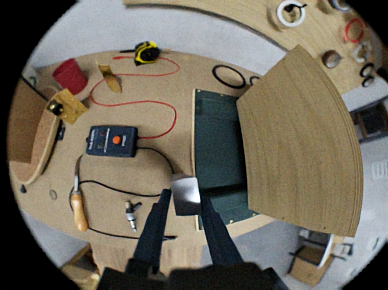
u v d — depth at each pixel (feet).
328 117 0.268
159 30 0.725
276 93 0.498
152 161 0.714
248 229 0.805
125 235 0.477
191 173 0.787
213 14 0.601
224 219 0.718
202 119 0.872
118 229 0.474
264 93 0.580
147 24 0.602
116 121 0.676
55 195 0.295
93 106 0.612
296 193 0.379
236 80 1.247
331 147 0.262
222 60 1.301
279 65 0.440
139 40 0.784
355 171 0.168
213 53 1.173
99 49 0.654
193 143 0.818
